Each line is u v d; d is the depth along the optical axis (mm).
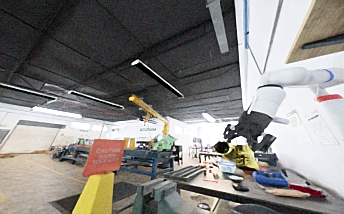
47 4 2245
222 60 3562
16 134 8548
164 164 5404
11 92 6492
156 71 4176
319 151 904
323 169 913
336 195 839
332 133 725
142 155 3511
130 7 2239
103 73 4414
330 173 842
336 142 708
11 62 3971
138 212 437
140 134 11908
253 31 1756
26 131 8985
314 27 398
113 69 4064
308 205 618
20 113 8951
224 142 300
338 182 785
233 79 4574
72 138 11302
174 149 3769
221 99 6622
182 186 920
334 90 632
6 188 2454
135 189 2576
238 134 347
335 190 836
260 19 1378
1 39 3024
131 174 3814
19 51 3456
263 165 1692
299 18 751
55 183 2820
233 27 2564
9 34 2891
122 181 3077
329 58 612
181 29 2655
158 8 2241
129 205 471
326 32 414
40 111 9883
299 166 1358
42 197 2113
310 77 351
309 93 844
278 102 317
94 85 5393
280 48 1089
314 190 750
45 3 2228
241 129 347
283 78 326
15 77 4927
